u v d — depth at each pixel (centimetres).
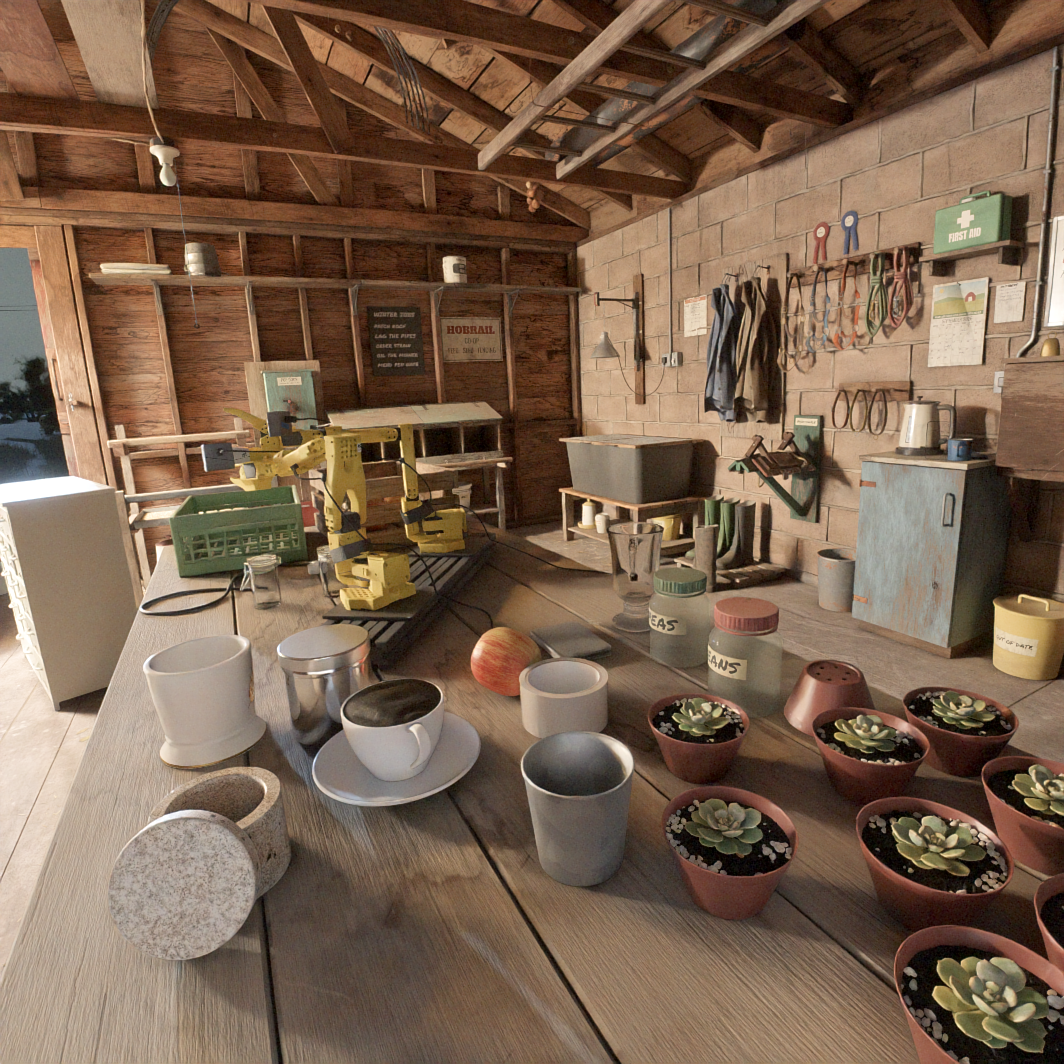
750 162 347.3
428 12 193.1
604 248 466.7
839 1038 31.1
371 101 404.7
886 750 48.2
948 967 29.3
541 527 515.6
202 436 377.8
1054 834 38.6
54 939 39.1
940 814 41.3
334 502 88.3
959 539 227.0
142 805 53.0
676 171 383.8
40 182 341.6
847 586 292.1
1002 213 223.0
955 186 244.6
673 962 36.2
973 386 250.0
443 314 467.3
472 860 45.4
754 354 330.8
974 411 251.7
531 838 47.4
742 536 356.7
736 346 356.5
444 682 74.5
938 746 51.4
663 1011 33.3
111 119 250.3
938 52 250.7
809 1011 32.7
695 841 40.5
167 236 376.7
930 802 41.7
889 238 272.6
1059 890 34.4
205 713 58.2
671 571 77.4
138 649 88.7
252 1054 31.7
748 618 60.9
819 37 265.2
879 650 252.3
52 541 225.6
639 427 459.9
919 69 258.6
